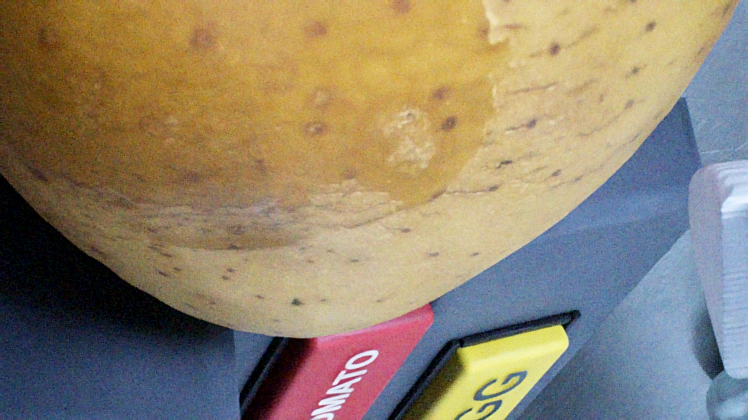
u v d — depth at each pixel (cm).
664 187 21.3
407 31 11.9
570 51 12.8
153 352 17.6
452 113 12.6
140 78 11.7
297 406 20.8
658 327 28.7
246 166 12.5
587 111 13.5
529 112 13.1
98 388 17.1
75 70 11.8
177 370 17.6
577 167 14.3
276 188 12.8
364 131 12.4
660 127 21.7
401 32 11.9
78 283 17.6
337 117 12.2
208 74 11.6
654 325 28.6
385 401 23.2
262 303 15.2
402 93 12.2
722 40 22.2
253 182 12.7
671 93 14.5
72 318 17.4
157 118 12.0
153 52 11.5
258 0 11.3
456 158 13.1
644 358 29.6
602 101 13.6
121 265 15.4
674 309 28.2
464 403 23.4
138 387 17.3
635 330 28.7
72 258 17.8
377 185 13.1
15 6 11.6
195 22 11.3
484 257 15.1
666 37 13.5
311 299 15.1
